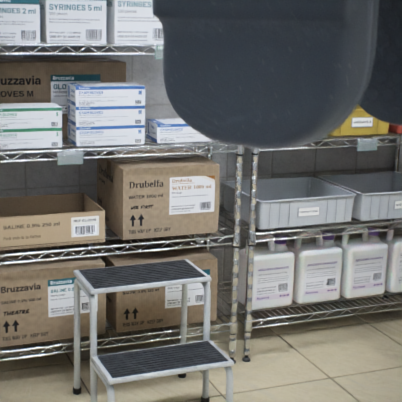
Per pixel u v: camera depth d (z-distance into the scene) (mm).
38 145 2700
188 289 3012
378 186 3613
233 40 142
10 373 2977
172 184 2907
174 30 150
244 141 145
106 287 2583
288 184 3449
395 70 198
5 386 2878
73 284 2847
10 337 2805
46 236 2781
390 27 197
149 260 2984
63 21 2619
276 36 137
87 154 3191
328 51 132
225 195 3321
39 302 2814
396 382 2990
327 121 136
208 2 142
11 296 2773
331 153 3589
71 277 2839
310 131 136
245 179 3465
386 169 3712
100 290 2564
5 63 2755
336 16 129
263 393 2879
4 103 2783
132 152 3138
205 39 146
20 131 2669
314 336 3380
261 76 140
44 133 2698
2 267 2798
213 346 2686
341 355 3206
